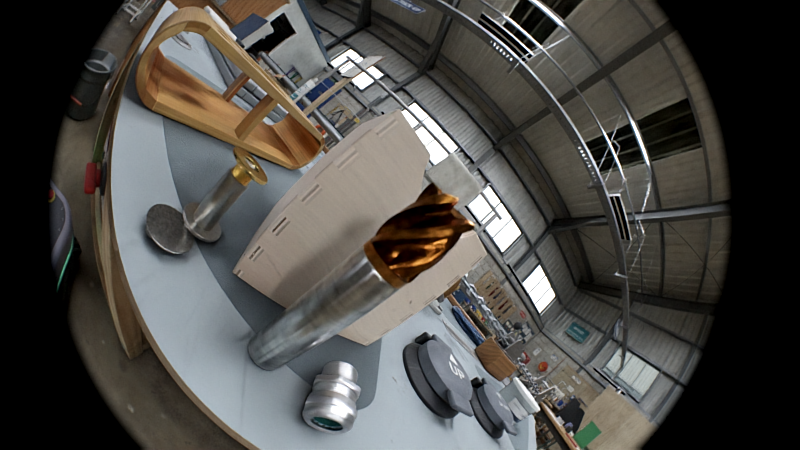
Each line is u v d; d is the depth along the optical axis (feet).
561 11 4.089
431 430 0.312
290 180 0.927
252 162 0.303
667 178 3.465
